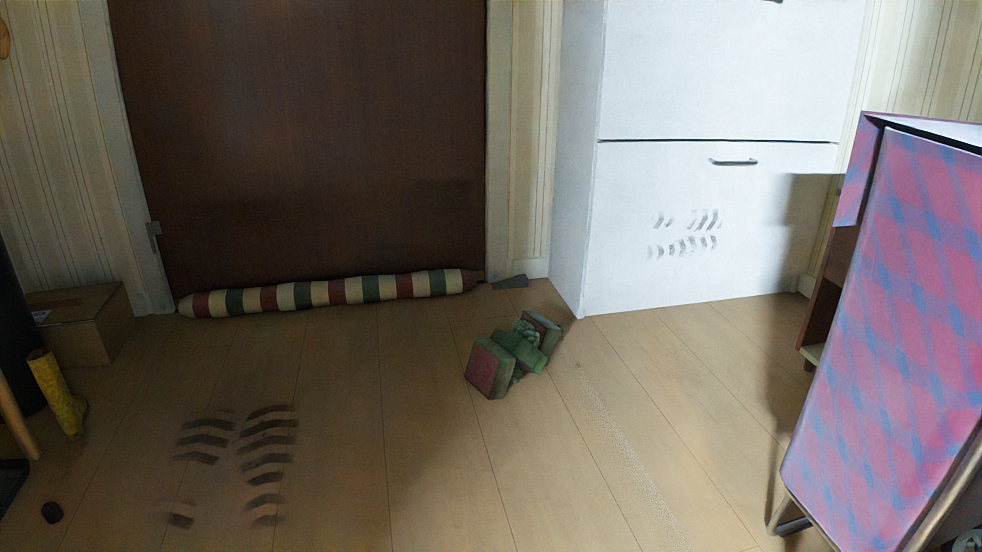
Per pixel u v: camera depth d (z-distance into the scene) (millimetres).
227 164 1276
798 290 1563
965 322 392
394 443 979
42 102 1083
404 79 1285
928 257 426
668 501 852
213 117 1215
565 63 1300
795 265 1478
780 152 1286
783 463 660
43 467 855
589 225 1267
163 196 1269
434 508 842
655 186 1249
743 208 1339
